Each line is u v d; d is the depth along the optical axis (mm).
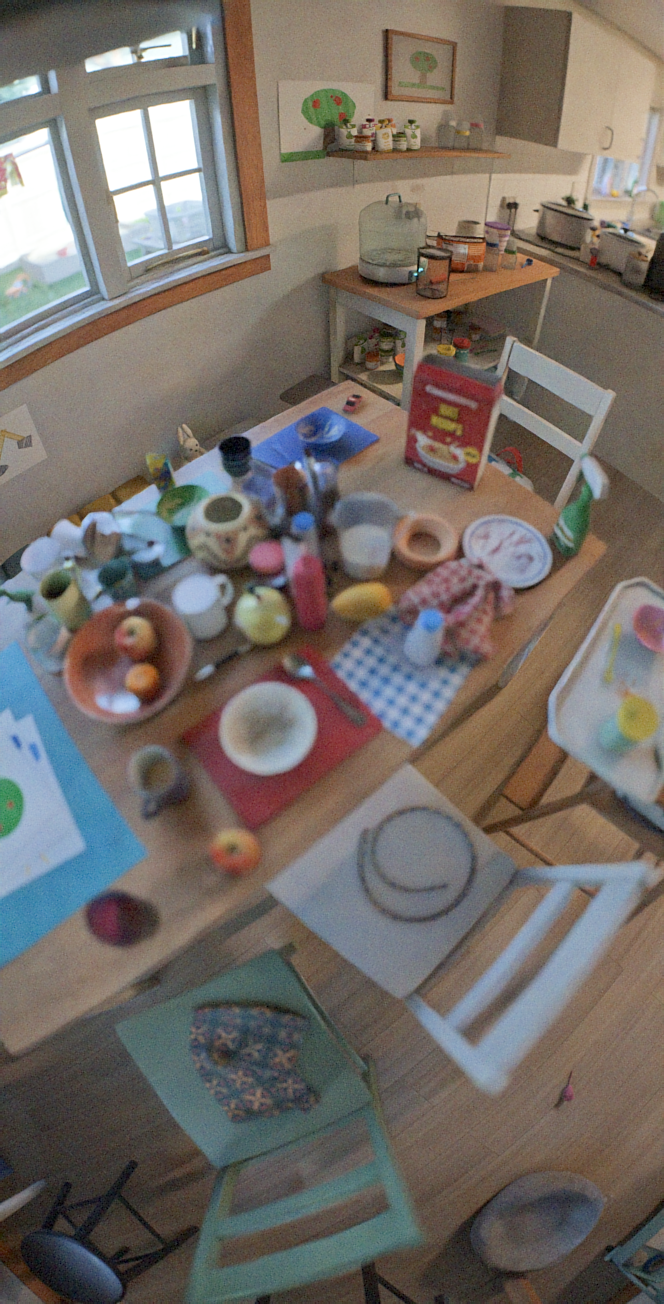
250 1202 750
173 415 1665
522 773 1212
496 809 1457
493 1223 620
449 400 1006
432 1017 672
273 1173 821
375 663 921
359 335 1864
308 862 996
